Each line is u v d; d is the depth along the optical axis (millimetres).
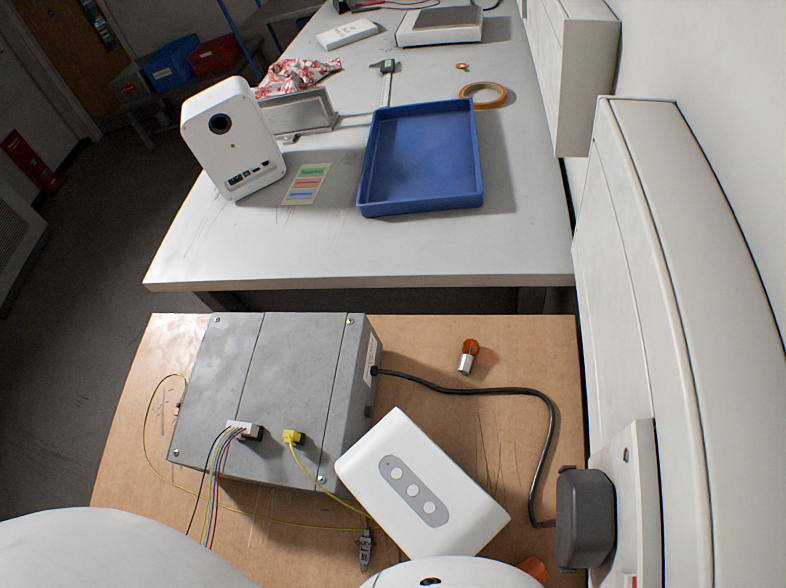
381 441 289
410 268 534
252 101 554
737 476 100
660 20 197
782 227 119
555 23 314
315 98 685
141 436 516
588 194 259
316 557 405
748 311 128
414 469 275
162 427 519
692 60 170
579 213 292
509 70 776
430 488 266
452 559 121
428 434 466
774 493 94
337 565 398
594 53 295
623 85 290
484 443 450
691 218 154
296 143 743
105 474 488
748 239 144
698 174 167
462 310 738
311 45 1030
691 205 158
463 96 719
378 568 392
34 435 1517
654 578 114
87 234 2317
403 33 864
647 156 177
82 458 1418
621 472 153
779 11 93
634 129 189
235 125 570
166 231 2114
